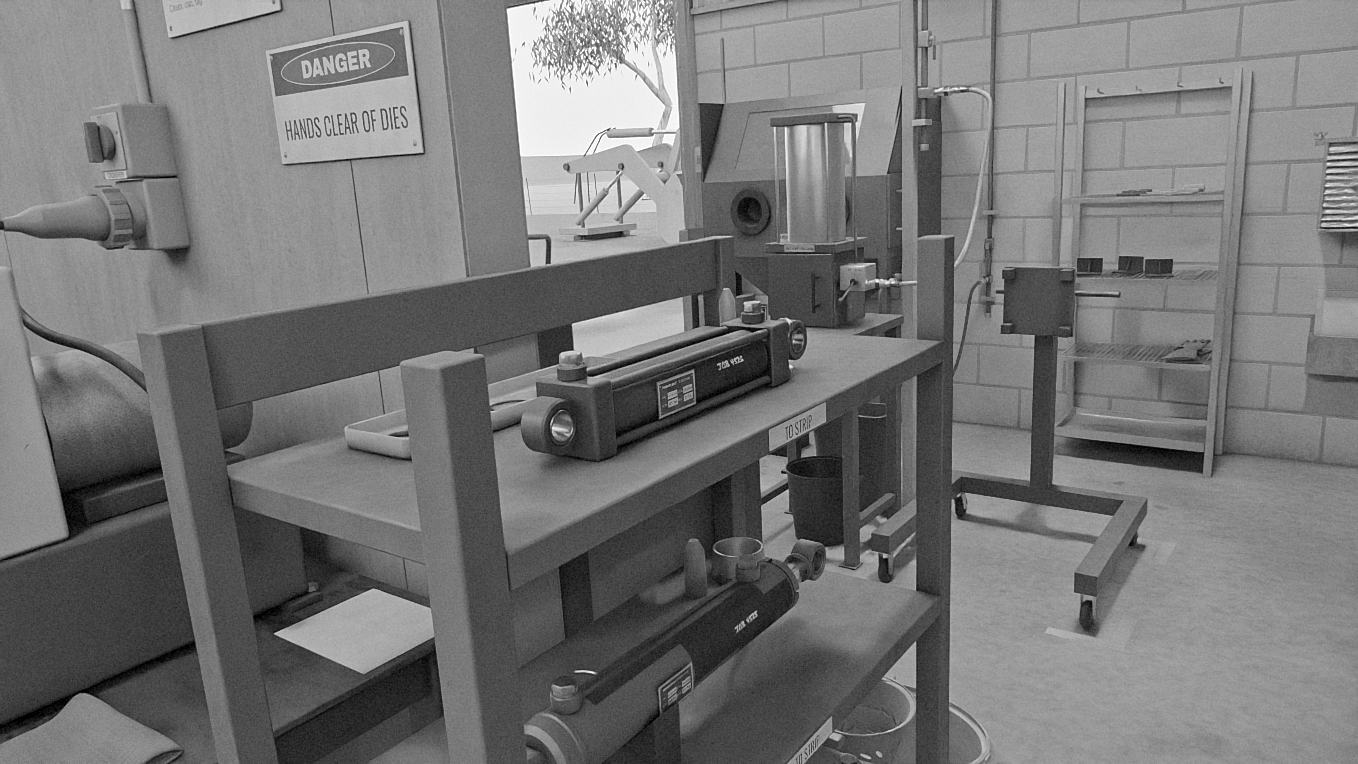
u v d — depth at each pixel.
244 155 1.356
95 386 1.104
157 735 0.972
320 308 0.922
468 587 0.618
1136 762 2.035
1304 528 3.186
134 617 1.116
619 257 1.284
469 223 1.129
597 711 0.928
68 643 1.059
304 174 1.281
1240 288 3.830
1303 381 3.772
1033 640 2.562
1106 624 2.625
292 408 1.429
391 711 1.156
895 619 1.310
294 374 0.906
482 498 0.621
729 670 1.202
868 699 1.896
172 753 0.962
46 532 1.036
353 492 0.790
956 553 3.143
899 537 2.944
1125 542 2.817
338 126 1.208
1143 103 3.888
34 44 1.667
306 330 0.912
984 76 4.234
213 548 0.846
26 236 1.869
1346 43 3.461
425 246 1.167
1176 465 3.871
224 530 0.853
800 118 2.934
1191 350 3.754
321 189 1.266
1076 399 4.308
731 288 1.501
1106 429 4.034
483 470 0.619
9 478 1.002
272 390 0.889
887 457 3.289
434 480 0.609
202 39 1.354
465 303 1.071
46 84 1.674
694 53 5.079
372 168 1.194
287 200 1.318
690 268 1.422
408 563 1.339
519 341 1.214
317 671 1.118
